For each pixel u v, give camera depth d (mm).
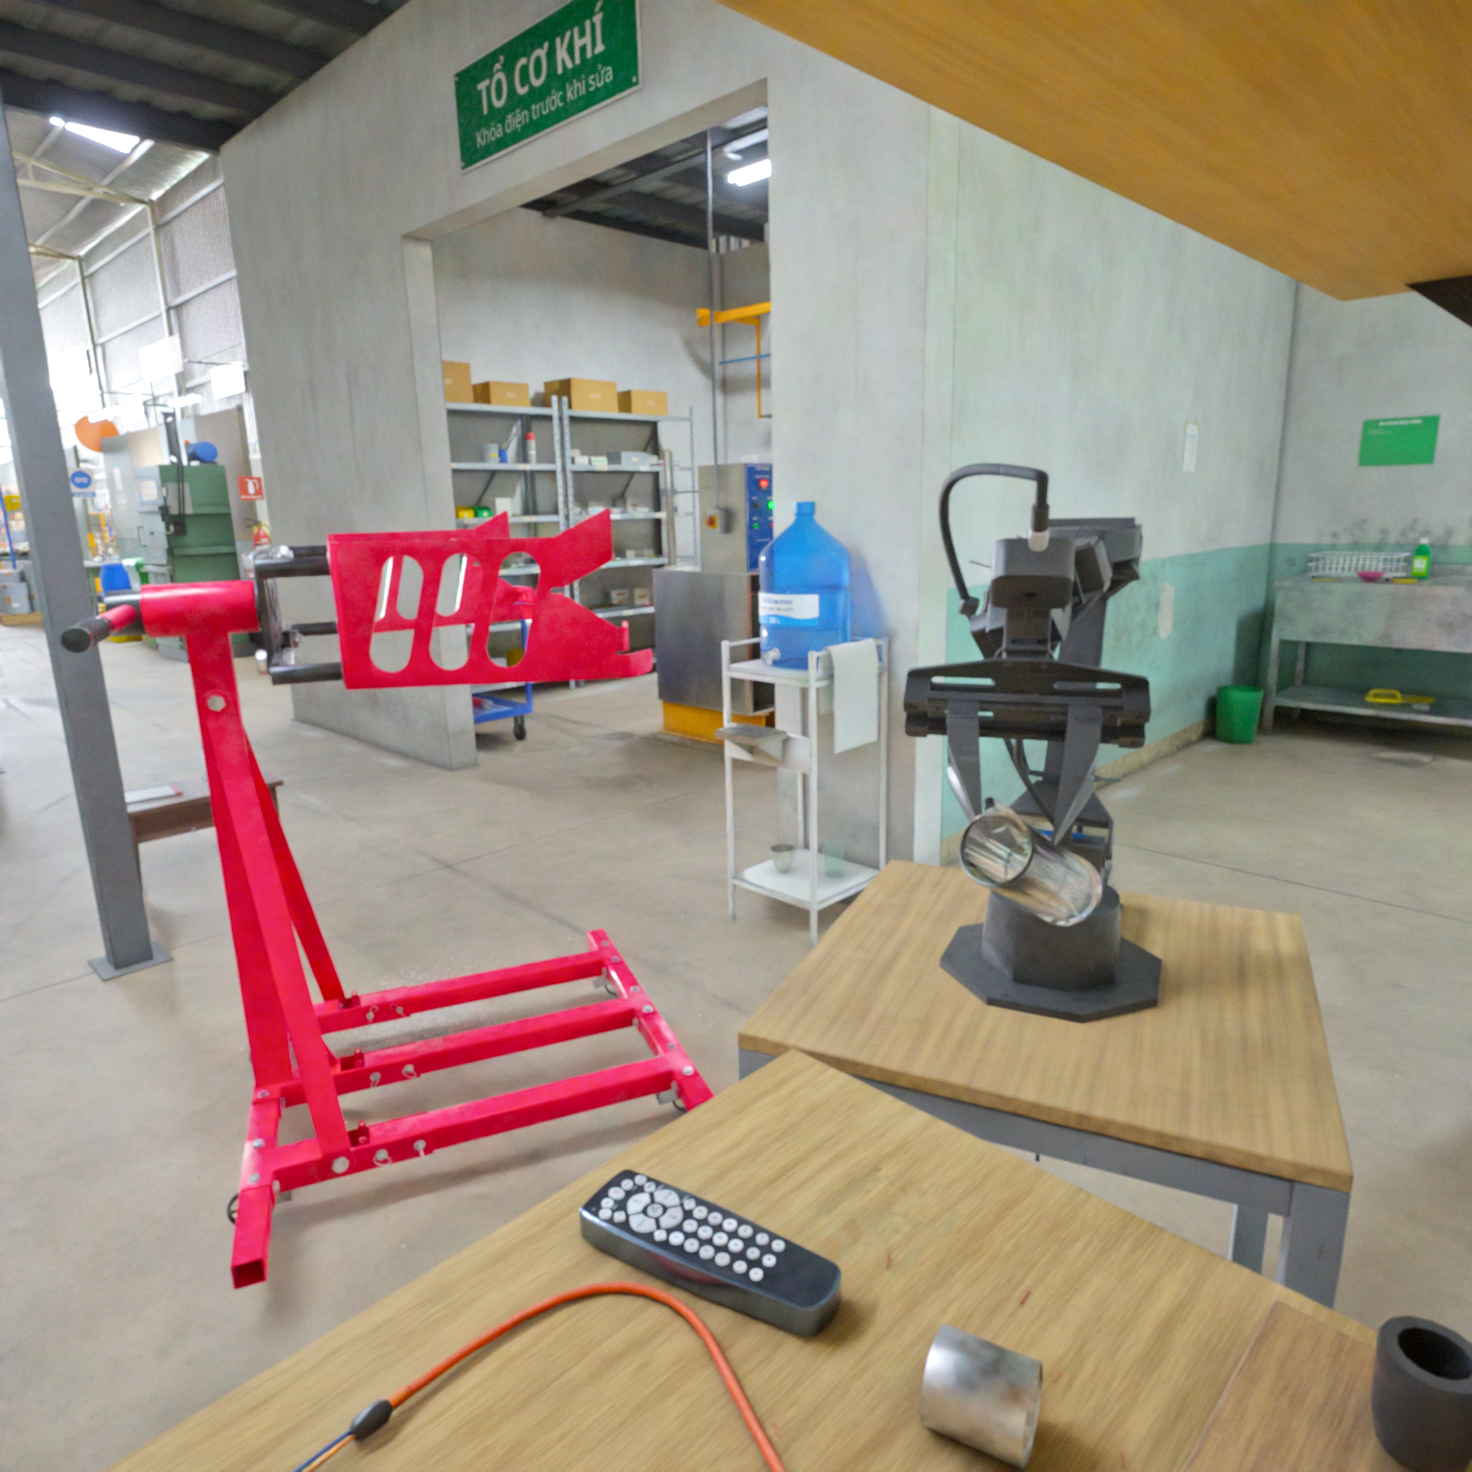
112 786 2700
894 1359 530
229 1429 498
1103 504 3932
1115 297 3747
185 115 5295
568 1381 521
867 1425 492
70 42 4414
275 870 1786
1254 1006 897
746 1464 474
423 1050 2088
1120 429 3944
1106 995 905
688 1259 574
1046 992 913
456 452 6555
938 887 1191
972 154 2955
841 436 2828
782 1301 543
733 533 4851
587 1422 497
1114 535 892
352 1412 506
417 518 4635
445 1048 2094
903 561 2757
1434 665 5074
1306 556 5396
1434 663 5073
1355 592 4764
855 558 2872
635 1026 2222
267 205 5145
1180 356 4257
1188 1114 743
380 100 4207
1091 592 731
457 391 6074
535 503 6996
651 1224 601
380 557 1498
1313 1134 716
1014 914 927
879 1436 486
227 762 1786
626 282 7335
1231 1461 438
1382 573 4757
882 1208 643
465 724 4873
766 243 7615
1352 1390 472
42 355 2449
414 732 5060
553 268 6876
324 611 5573
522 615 2469
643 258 7414
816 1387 514
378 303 4525
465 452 6601
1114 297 3741
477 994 2384
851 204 2666
